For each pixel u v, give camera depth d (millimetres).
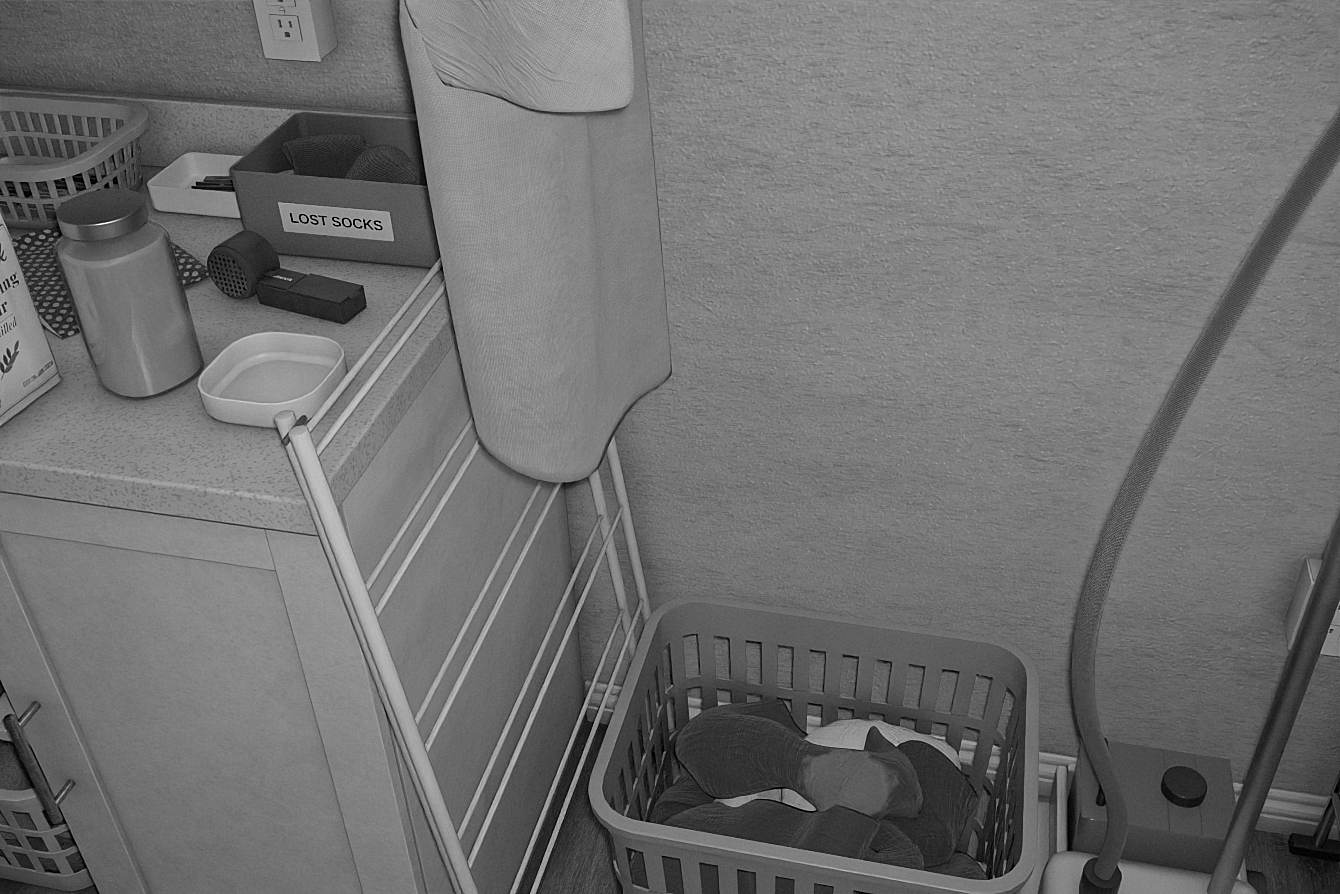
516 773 1787
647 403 1739
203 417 1212
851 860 1304
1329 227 1398
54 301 1371
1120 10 1319
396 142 1540
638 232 1268
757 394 1690
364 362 1165
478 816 1647
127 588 1286
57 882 1862
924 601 1829
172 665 1342
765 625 1608
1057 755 1940
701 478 1792
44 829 1759
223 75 1596
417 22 926
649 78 1474
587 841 1934
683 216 1565
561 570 1887
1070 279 1500
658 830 1338
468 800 1602
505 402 1142
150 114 1629
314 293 1343
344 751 1348
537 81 891
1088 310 1517
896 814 1548
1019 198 1457
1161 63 1340
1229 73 1330
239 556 1210
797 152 1485
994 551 1751
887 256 1535
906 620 1857
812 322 1610
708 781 1590
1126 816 1472
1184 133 1375
